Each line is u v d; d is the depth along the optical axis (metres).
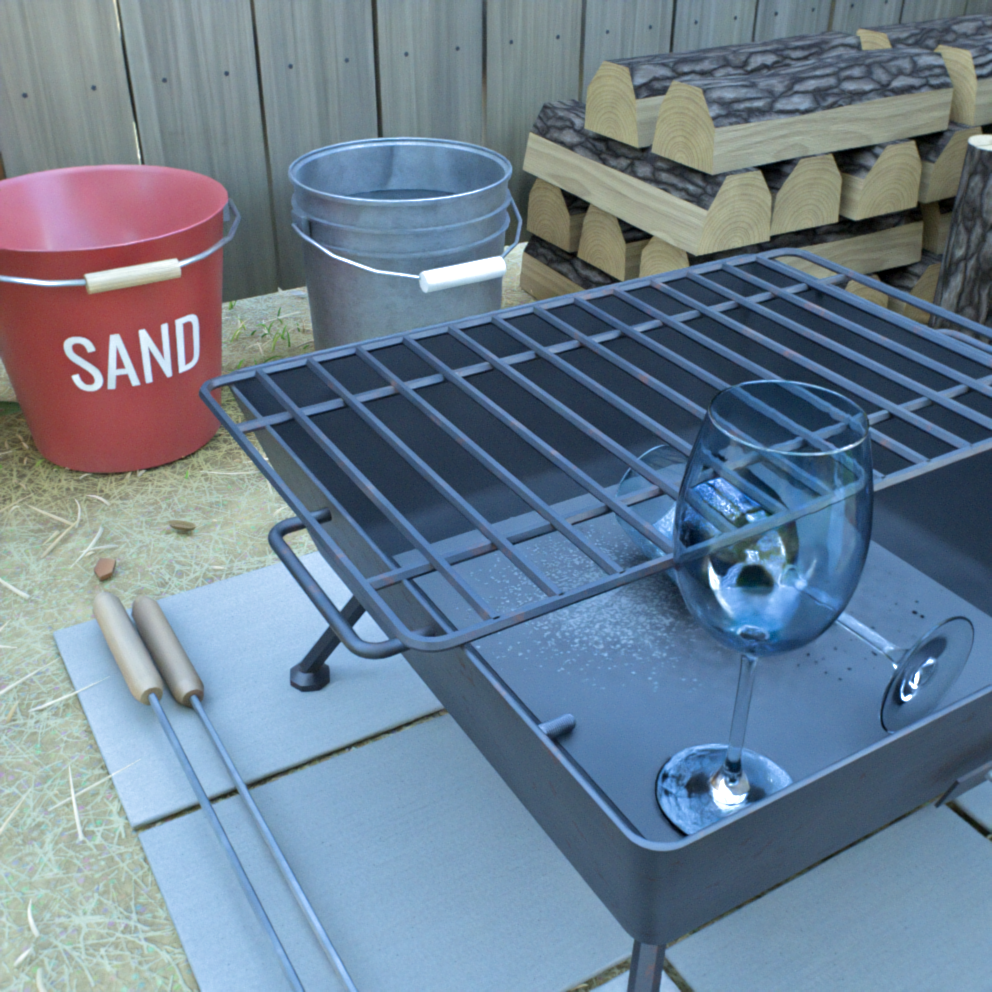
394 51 1.387
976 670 0.687
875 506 0.841
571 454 0.885
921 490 0.813
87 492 1.110
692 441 0.926
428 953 0.663
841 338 0.869
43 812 0.764
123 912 0.696
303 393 0.770
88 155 1.263
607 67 1.270
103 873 0.721
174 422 1.128
